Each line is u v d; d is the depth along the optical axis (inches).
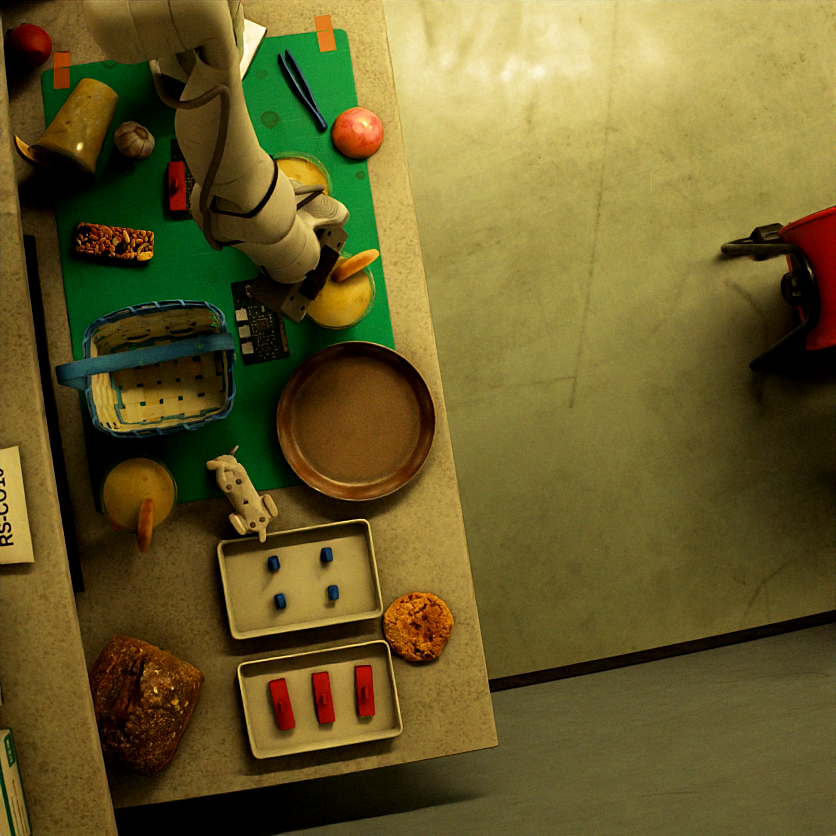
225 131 42.04
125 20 36.63
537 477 100.60
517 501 100.30
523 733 81.13
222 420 64.32
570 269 101.82
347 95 66.00
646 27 103.77
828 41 105.83
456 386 100.18
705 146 103.83
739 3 104.97
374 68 66.33
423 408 65.13
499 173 101.52
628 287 102.34
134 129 62.64
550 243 101.73
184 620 63.62
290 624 64.12
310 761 64.01
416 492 65.44
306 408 64.68
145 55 37.92
